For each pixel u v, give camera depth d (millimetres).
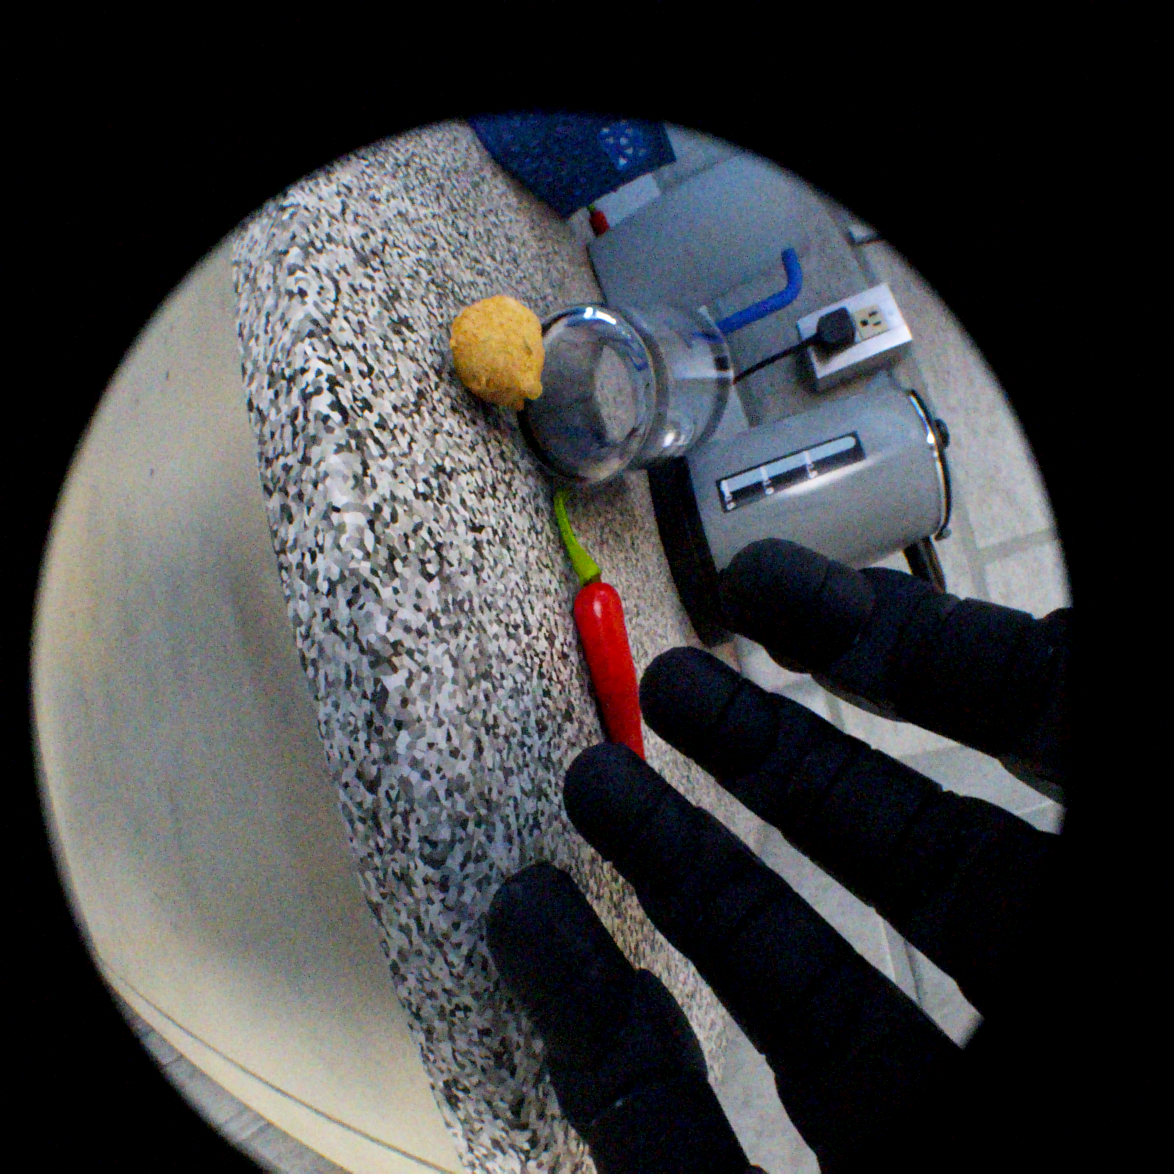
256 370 112
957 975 64
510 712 138
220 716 182
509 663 143
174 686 203
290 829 166
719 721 110
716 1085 214
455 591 128
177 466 179
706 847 98
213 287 155
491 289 199
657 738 249
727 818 350
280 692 157
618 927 164
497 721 131
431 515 127
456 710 117
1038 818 314
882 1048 60
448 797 108
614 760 107
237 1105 295
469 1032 105
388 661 103
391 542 111
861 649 95
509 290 218
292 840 167
